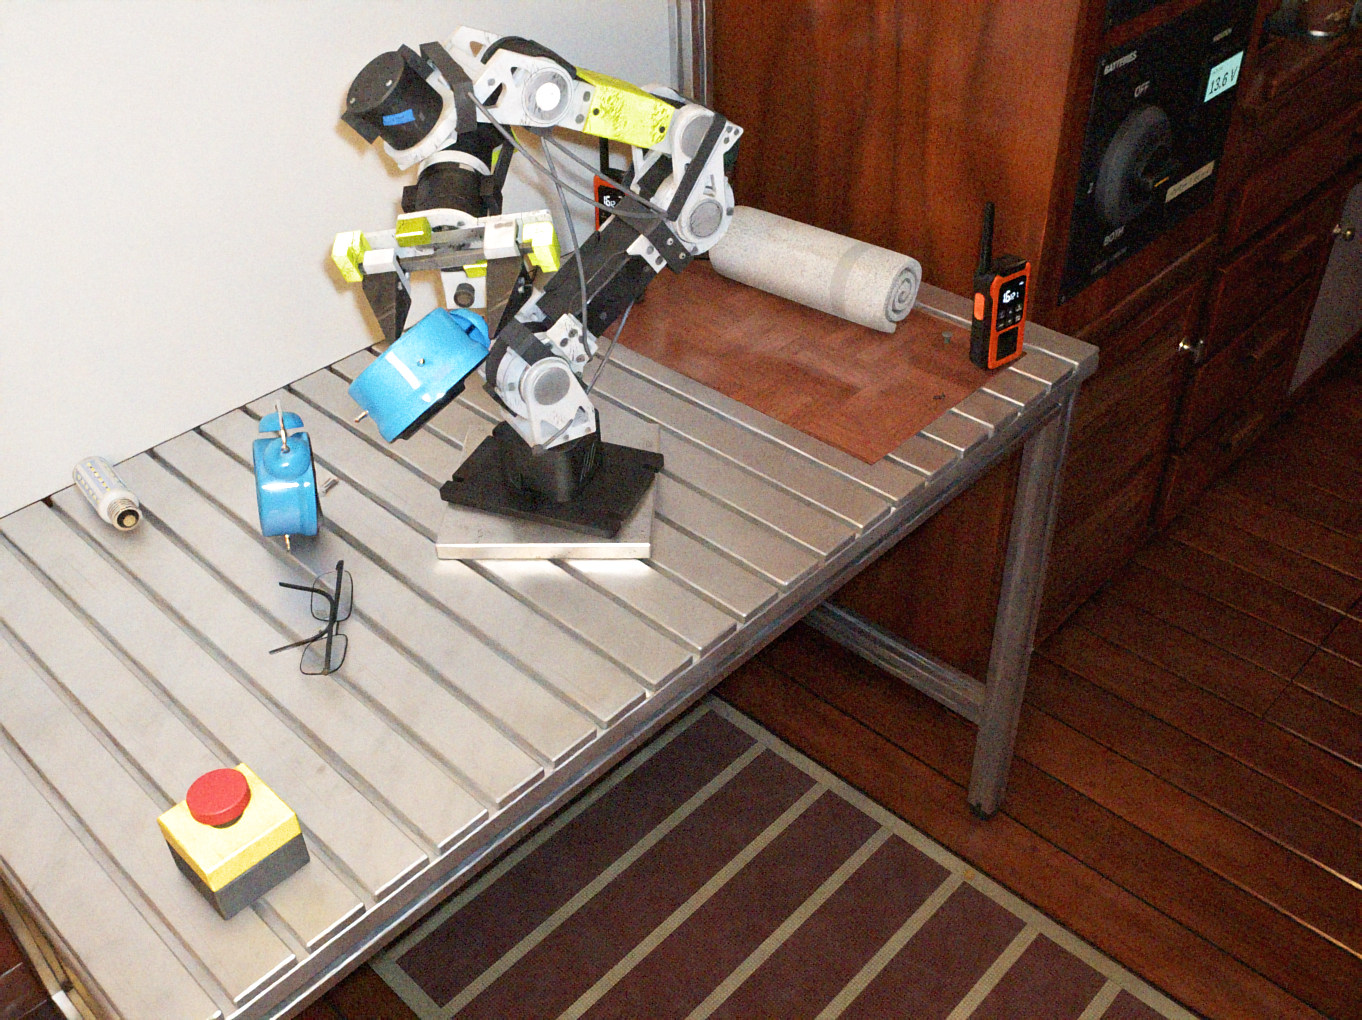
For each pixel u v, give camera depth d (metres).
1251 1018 1.639
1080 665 2.143
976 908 1.775
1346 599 2.250
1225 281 1.973
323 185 1.355
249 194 1.297
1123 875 1.815
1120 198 1.557
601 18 1.537
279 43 1.255
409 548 1.190
